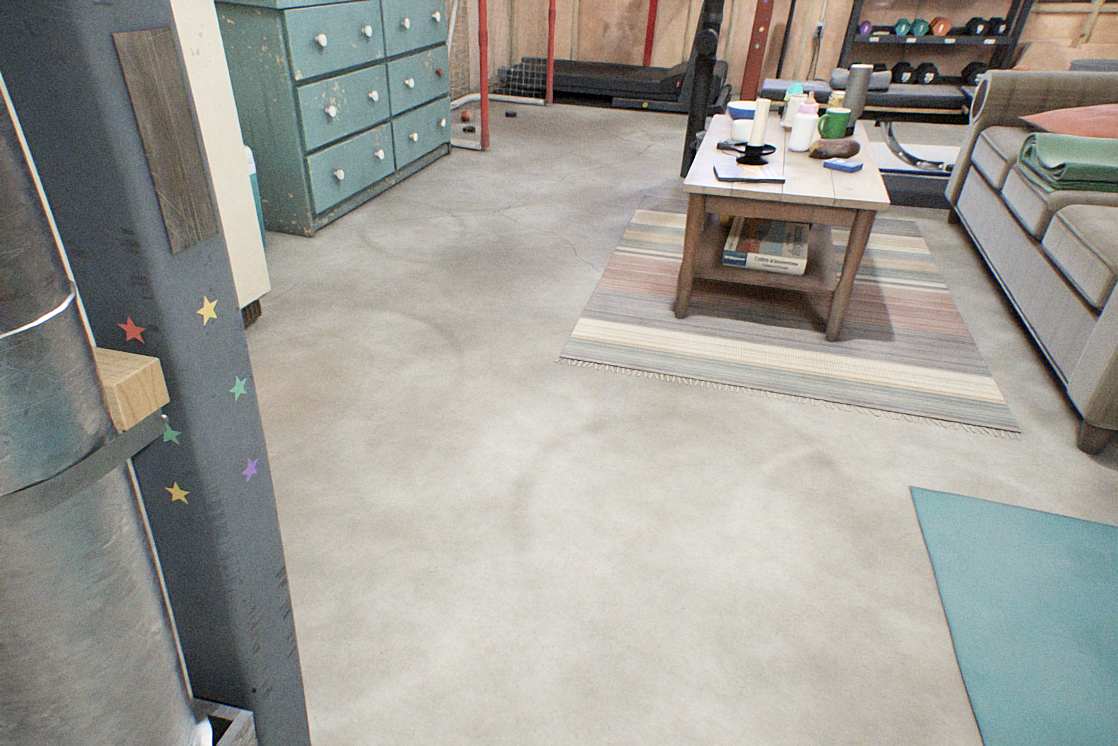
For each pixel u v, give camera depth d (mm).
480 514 1563
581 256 2863
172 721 627
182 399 594
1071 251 2027
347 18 2889
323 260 2712
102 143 500
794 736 1178
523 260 2803
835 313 2255
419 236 2972
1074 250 2012
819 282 2308
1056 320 2068
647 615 1354
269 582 747
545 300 2500
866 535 1568
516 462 1720
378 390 1967
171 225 540
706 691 1231
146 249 533
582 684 1229
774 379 2091
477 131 4561
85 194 523
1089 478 1782
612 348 2211
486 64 3951
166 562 697
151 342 573
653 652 1288
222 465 642
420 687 1215
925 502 1664
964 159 3142
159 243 535
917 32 5149
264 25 2551
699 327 2356
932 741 1191
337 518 1540
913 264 2883
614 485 1662
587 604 1368
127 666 564
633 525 1553
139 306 559
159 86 514
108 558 523
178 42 528
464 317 2363
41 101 497
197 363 590
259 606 739
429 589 1385
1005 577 1488
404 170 3589
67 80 484
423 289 2535
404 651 1271
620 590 1400
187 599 716
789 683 1255
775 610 1382
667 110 5252
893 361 2211
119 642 552
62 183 523
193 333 580
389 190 3467
